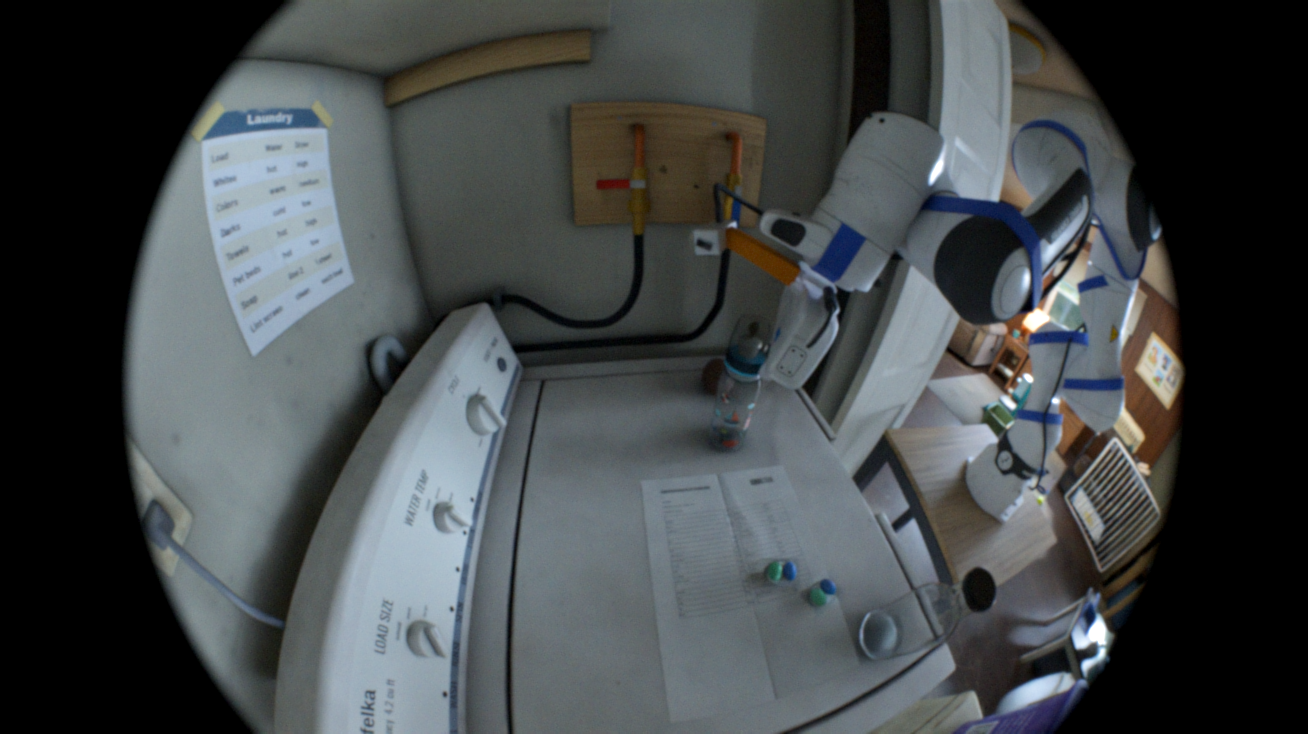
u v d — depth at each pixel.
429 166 0.375
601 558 0.316
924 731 0.102
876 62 0.271
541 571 0.297
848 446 0.762
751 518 0.359
